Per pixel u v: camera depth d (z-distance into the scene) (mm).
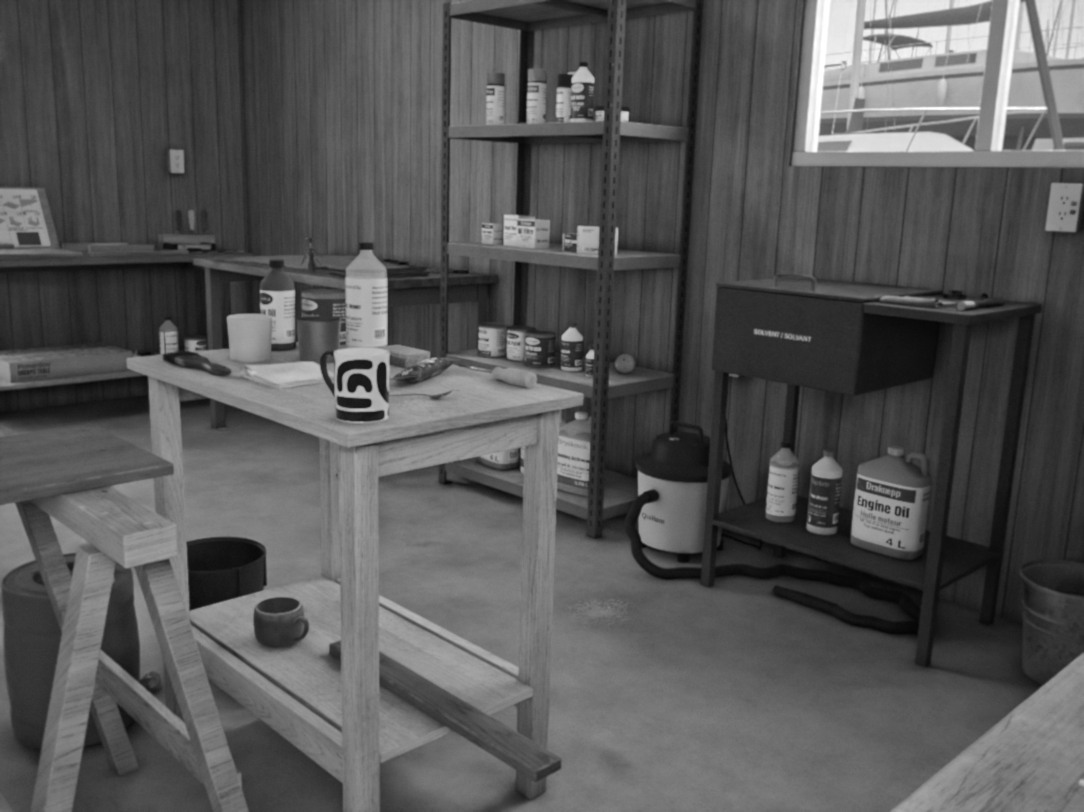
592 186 3800
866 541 2767
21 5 4733
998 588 2878
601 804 1951
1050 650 2448
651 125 3273
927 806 441
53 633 2009
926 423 2971
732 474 3368
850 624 2797
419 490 3918
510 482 3717
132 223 5265
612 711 2300
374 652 1622
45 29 4822
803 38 3115
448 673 1952
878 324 2616
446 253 3809
